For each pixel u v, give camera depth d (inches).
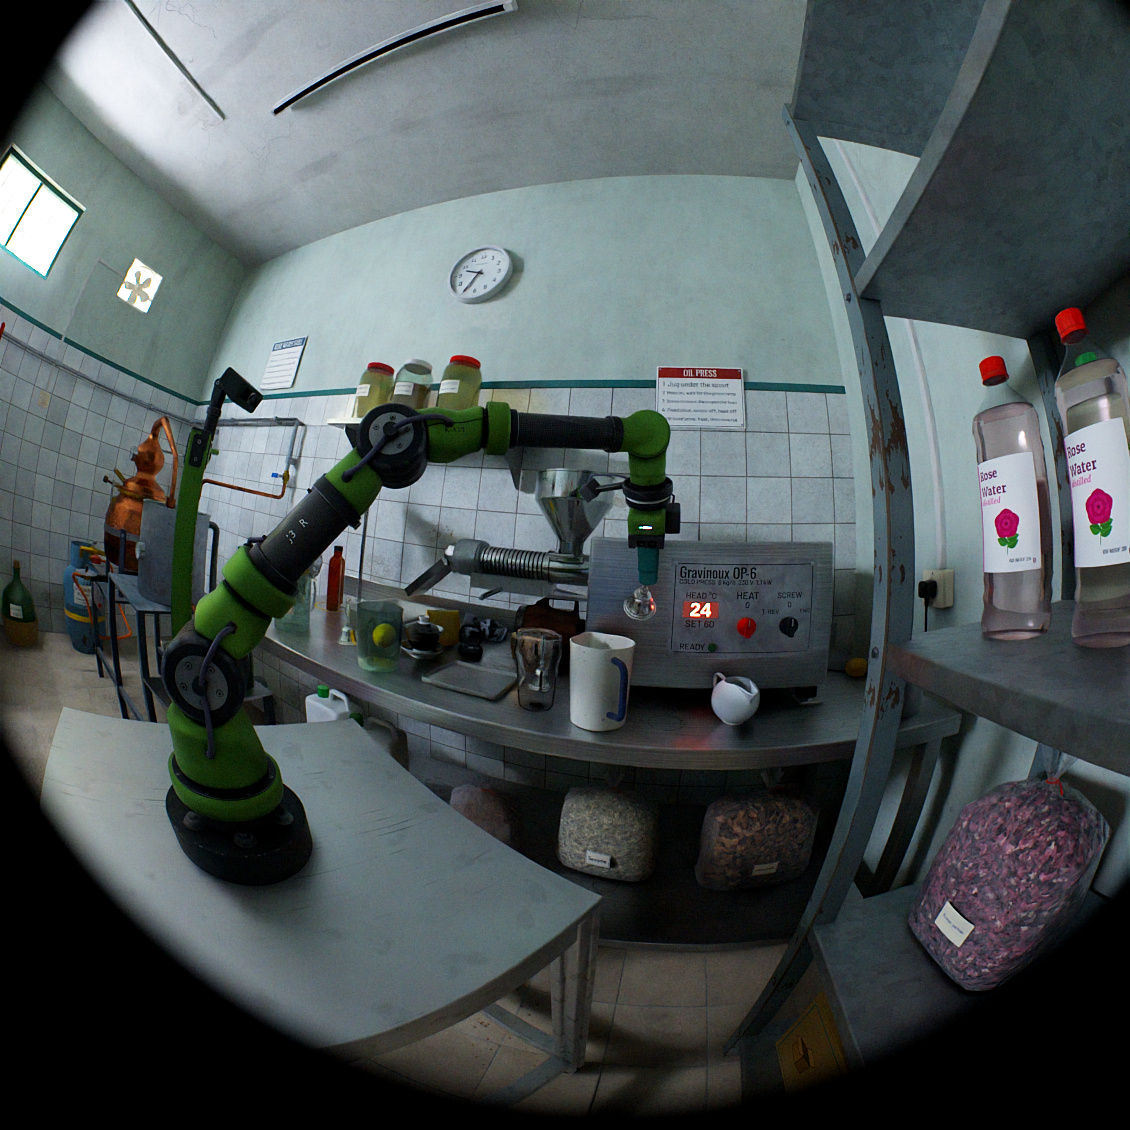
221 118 34.20
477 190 68.69
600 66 43.00
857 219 39.73
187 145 35.62
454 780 37.23
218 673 7.44
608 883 22.08
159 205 44.48
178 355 62.65
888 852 14.36
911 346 31.02
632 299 57.23
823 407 48.76
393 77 40.66
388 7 27.95
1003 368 10.95
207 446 13.91
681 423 50.67
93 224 26.09
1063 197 6.24
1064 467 12.39
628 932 15.51
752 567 28.57
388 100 44.89
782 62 38.04
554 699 26.12
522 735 20.28
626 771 39.64
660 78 44.54
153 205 42.57
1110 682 2.81
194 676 6.73
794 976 6.05
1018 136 5.42
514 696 25.77
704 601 28.41
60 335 24.77
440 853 10.18
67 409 29.39
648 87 46.37
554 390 54.62
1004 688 5.45
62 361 26.57
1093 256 7.52
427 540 51.36
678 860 25.49
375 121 48.54
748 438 49.15
